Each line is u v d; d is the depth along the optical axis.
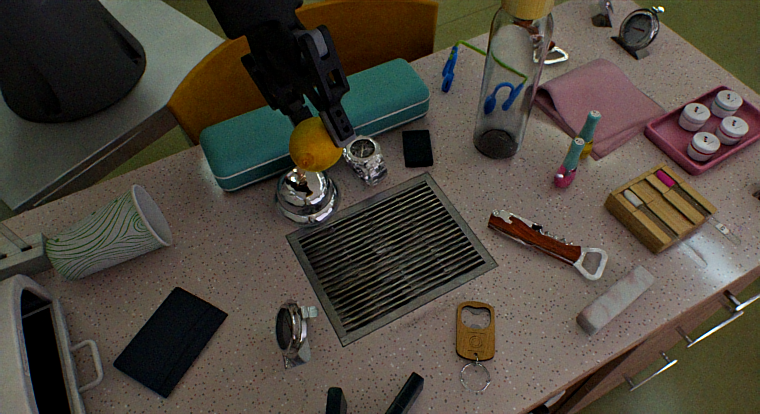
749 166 0.676
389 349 0.554
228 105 0.780
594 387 0.889
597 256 0.609
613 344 0.551
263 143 0.641
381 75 0.703
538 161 0.688
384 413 0.518
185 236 0.636
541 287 0.589
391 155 0.699
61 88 0.833
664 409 1.222
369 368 0.543
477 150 0.700
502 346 0.553
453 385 0.532
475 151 0.699
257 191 0.671
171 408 0.525
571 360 0.543
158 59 0.948
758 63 1.854
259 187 0.674
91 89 0.855
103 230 0.567
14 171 0.812
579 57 0.796
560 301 0.579
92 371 0.548
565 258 0.597
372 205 0.656
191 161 0.701
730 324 1.331
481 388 0.529
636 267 0.573
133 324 0.575
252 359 0.551
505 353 0.548
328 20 0.805
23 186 0.795
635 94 0.740
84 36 0.820
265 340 0.562
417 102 0.693
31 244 0.600
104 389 0.537
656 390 1.246
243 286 0.598
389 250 0.621
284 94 0.506
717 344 1.304
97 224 0.569
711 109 0.719
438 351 0.551
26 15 0.750
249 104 0.815
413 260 0.673
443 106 0.746
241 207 0.658
